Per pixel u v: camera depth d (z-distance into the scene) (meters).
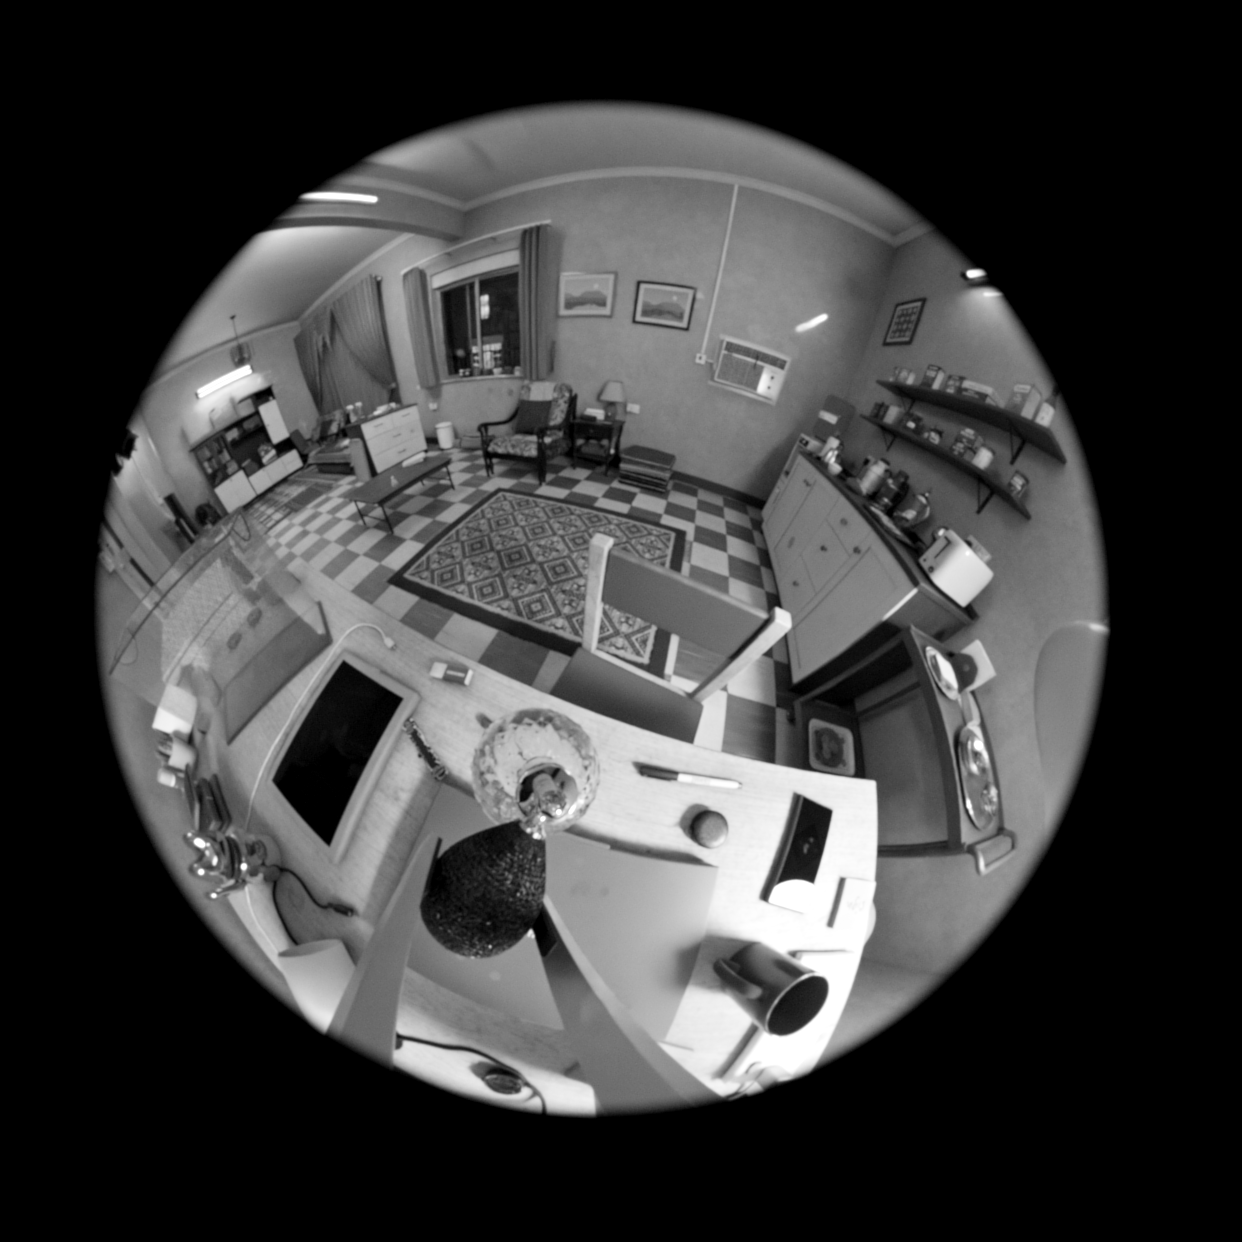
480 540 1.686
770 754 0.942
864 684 0.903
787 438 1.917
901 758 0.595
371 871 0.149
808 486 1.367
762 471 2.267
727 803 0.252
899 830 0.435
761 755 0.940
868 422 1.125
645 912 0.158
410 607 1.270
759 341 1.383
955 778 0.209
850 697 1.008
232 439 1.417
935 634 0.557
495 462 2.672
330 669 0.282
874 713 0.841
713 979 0.106
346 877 0.132
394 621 0.372
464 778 0.248
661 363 1.843
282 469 2.641
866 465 1.163
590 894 0.169
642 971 0.113
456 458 2.770
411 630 0.366
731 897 0.176
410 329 1.744
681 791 0.263
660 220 0.770
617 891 0.173
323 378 2.401
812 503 1.307
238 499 1.963
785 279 0.869
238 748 0.161
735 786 0.259
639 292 1.364
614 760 0.284
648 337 1.684
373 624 0.362
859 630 0.753
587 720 0.314
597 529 1.873
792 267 0.757
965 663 0.385
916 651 0.454
